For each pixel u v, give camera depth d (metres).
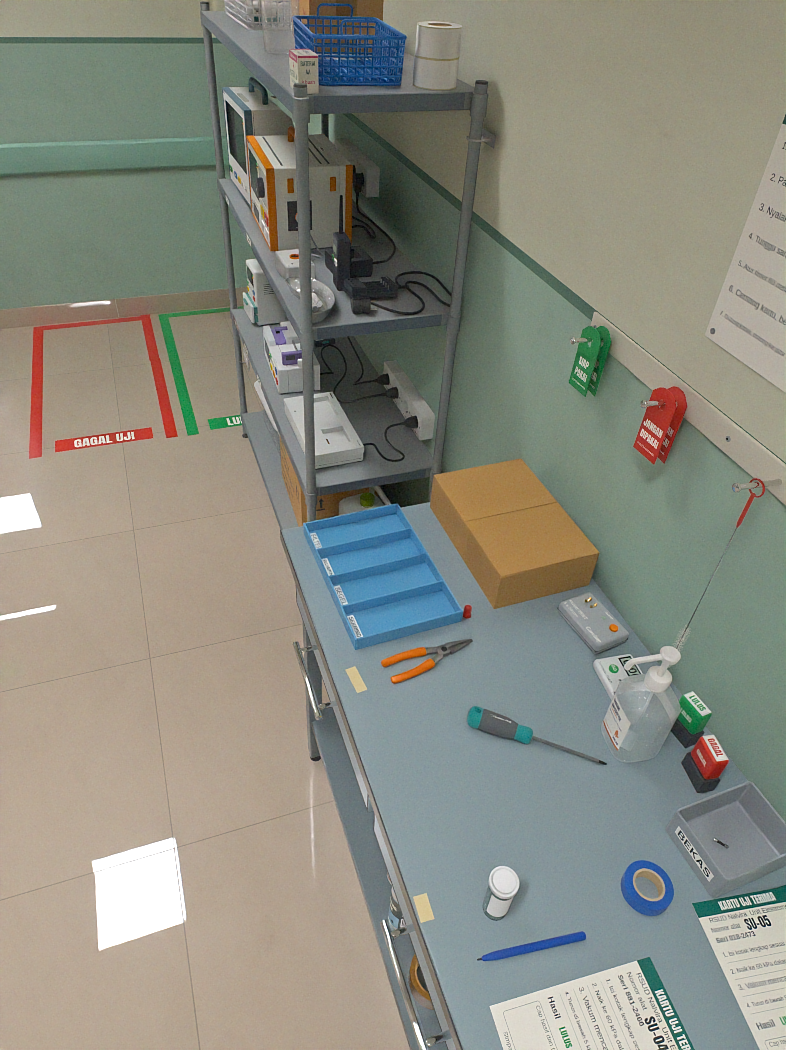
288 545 1.401
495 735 1.097
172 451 2.951
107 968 1.547
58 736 1.956
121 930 1.604
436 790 1.033
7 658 2.141
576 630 1.258
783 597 0.959
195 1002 1.508
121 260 3.649
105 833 1.764
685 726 1.090
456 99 1.394
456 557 1.398
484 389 1.701
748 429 0.964
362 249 1.845
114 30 3.052
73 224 3.473
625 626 1.284
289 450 2.024
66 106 3.166
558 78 1.215
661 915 0.919
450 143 1.636
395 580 1.338
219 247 3.767
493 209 1.505
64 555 2.474
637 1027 0.825
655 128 1.024
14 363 3.417
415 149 1.826
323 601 1.296
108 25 3.035
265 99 2.038
